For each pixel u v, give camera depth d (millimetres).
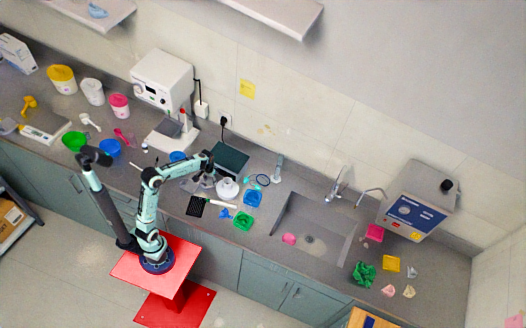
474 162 1490
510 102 1228
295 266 1711
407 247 1939
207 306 2408
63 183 1862
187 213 1674
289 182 1929
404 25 1142
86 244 2399
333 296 1851
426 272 1896
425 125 1425
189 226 1753
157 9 1413
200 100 1706
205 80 1637
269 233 1755
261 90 1571
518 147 1360
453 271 1947
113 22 1348
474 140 1403
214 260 2033
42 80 1815
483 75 1185
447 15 1076
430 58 1200
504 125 1306
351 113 1503
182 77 1497
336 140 1662
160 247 1478
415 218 1586
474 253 1980
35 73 1823
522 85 1168
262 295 2258
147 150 1768
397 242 1936
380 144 1588
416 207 1523
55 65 1754
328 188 1957
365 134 1571
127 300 2307
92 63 1808
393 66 1268
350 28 1210
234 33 1382
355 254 1830
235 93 1639
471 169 1526
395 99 1375
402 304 1770
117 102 1761
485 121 1319
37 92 1776
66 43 1753
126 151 1755
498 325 1555
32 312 2138
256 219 1772
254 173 1896
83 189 1835
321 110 1546
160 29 1488
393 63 1259
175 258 1666
